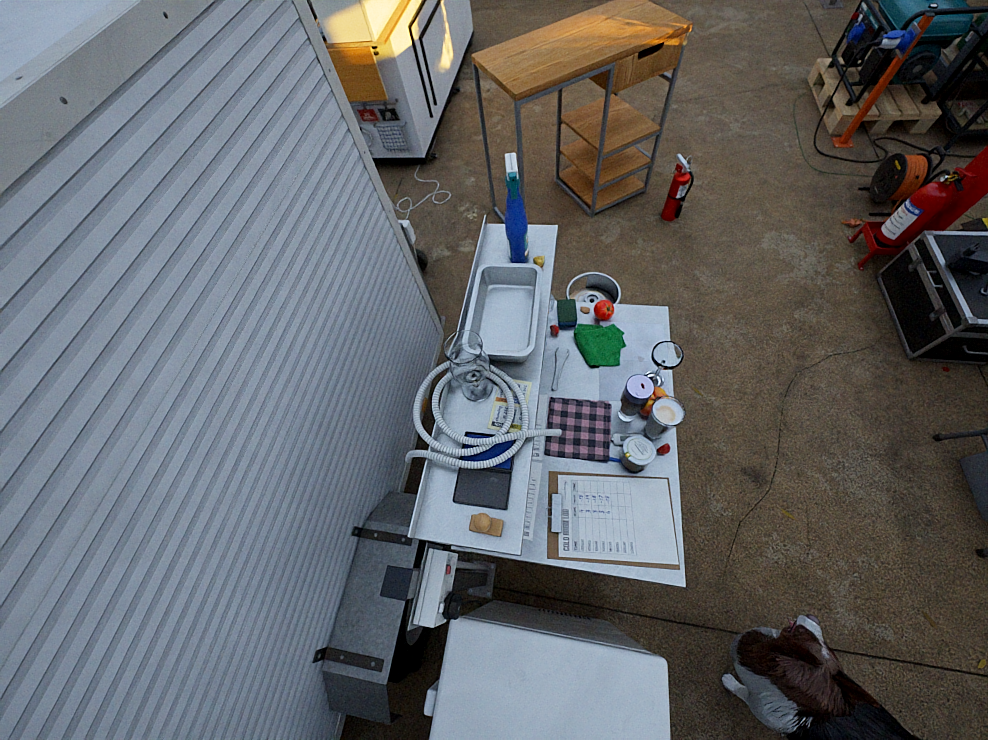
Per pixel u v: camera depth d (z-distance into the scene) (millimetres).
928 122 2739
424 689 1577
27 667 486
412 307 1590
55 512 499
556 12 4352
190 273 651
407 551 1268
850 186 2635
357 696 1150
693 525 1757
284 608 959
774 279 2342
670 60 2063
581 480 1077
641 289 2412
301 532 999
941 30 2398
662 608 1622
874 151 2770
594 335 1265
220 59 670
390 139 2970
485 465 745
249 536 827
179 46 602
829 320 2173
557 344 1299
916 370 1986
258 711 901
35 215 459
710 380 2079
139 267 573
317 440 1033
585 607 1652
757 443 1898
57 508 501
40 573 490
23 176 446
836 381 2003
